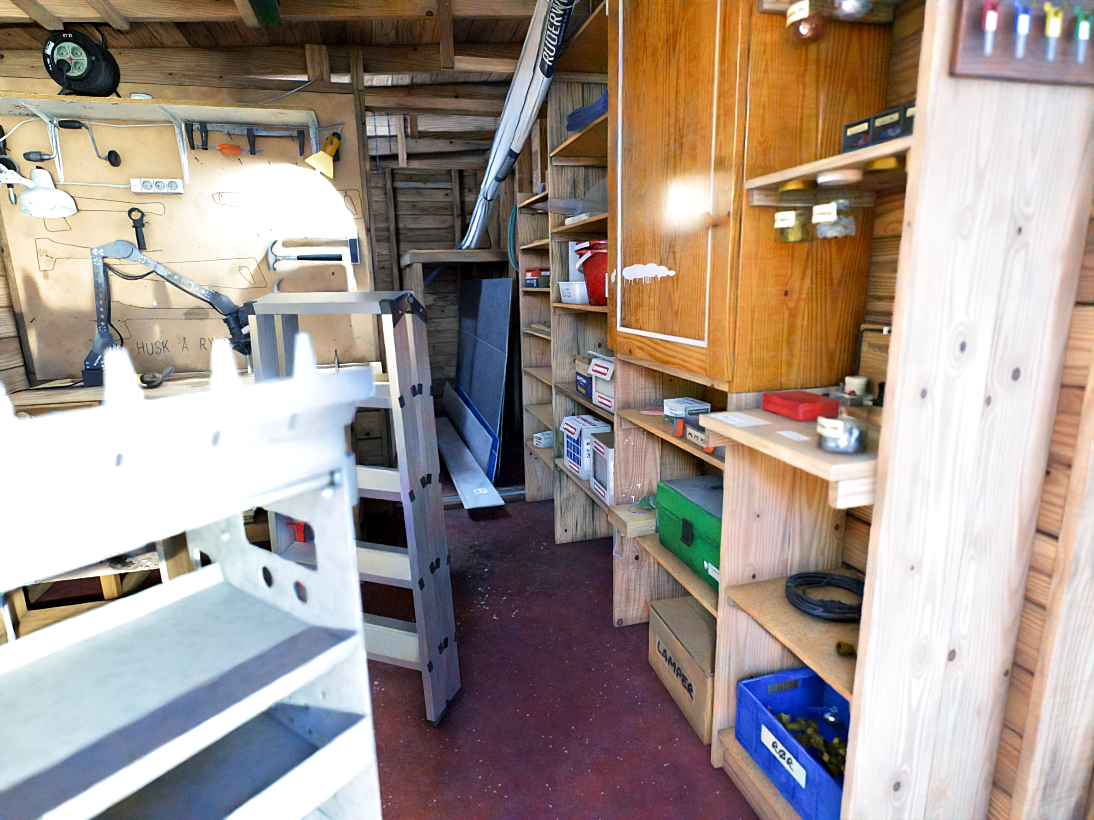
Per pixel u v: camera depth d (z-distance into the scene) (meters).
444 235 5.747
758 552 1.378
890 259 1.248
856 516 1.401
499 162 2.936
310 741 0.913
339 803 0.898
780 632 1.193
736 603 1.370
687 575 1.596
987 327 0.889
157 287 2.659
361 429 3.027
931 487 0.927
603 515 2.794
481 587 2.387
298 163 2.699
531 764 1.509
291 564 0.843
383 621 1.797
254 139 2.594
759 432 1.100
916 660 0.997
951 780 1.086
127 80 2.478
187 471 0.571
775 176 1.094
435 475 1.623
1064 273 0.906
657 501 1.764
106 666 0.760
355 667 0.799
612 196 1.754
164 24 2.482
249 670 0.745
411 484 1.513
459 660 1.931
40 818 0.543
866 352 1.300
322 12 2.267
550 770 1.489
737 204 1.190
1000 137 0.826
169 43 2.668
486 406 4.027
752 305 1.242
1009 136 0.829
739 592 1.347
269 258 2.722
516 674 1.855
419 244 5.705
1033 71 0.801
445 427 4.920
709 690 1.522
